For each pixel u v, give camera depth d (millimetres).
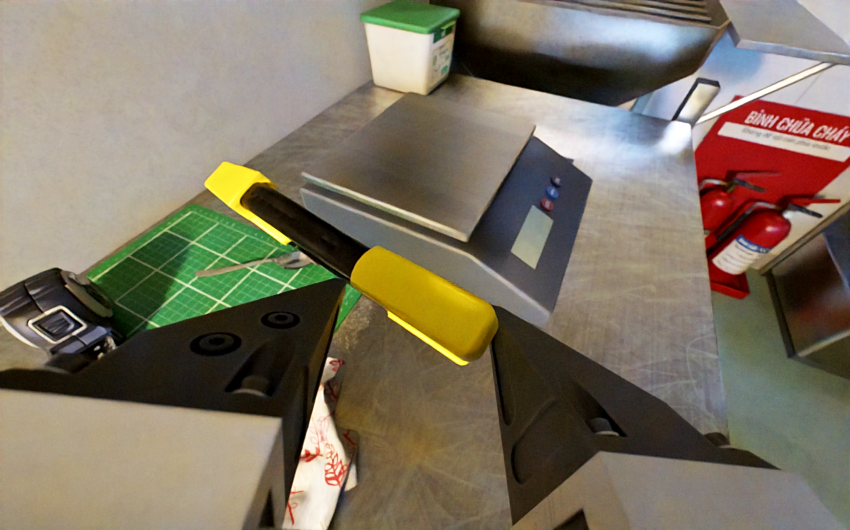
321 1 568
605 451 57
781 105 1126
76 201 361
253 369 61
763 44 582
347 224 377
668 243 449
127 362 52
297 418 66
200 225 434
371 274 108
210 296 364
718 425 299
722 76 1151
